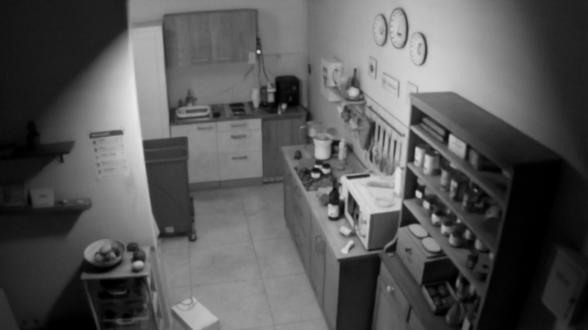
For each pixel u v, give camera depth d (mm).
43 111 2534
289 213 4478
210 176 5485
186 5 5212
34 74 2440
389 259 2783
